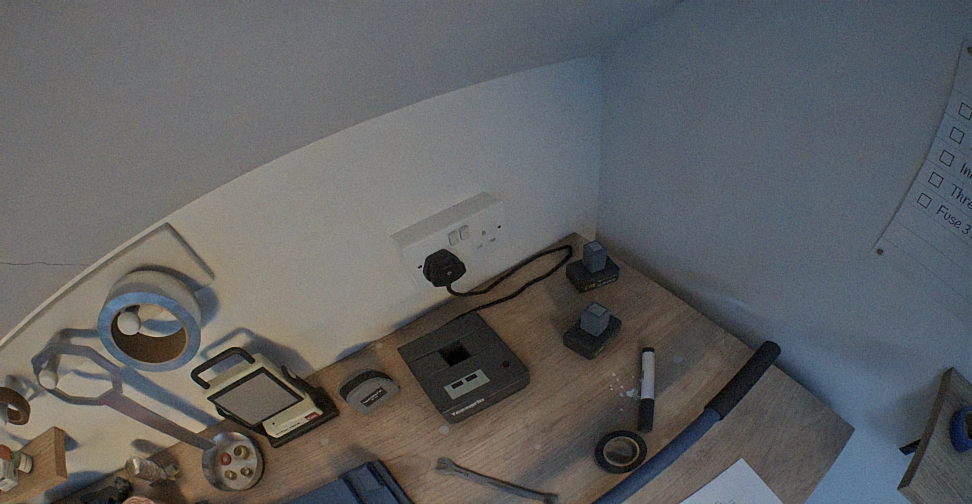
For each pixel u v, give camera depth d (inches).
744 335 21.62
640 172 22.16
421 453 17.37
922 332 9.79
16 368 8.42
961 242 6.93
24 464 8.15
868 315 12.70
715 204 18.68
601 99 20.90
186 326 11.20
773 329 19.14
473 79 15.06
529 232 25.05
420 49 9.76
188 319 11.15
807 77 10.26
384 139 15.40
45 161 4.12
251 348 17.90
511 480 15.78
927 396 9.67
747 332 21.26
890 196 9.62
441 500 15.34
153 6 3.06
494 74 15.52
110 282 10.74
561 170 22.97
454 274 19.44
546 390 19.24
